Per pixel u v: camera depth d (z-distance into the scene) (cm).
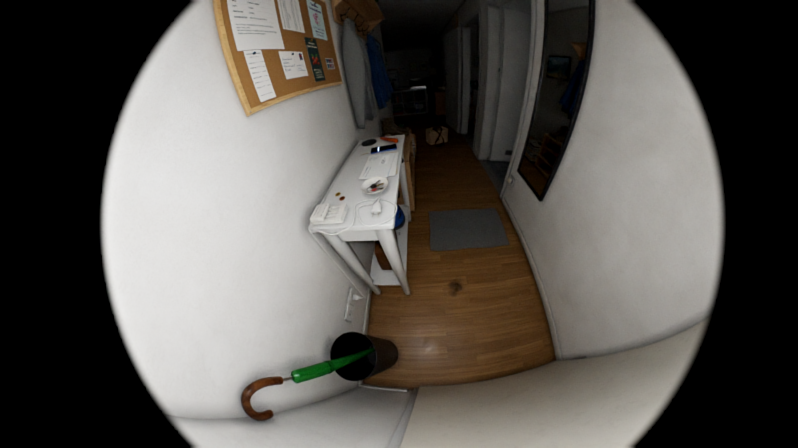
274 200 38.5
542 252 99.6
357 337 67.7
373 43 101.8
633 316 25.1
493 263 120.5
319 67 48.1
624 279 34.0
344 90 77.6
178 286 10.2
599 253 50.2
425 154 249.0
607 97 30.1
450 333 91.6
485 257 124.9
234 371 15.4
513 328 86.5
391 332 95.3
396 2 115.0
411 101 431.8
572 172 65.9
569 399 18.5
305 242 52.4
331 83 60.6
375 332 95.7
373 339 59.7
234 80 17.0
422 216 160.9
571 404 15.9
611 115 31.9
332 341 58.3
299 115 45.4
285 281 40.4
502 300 100.6
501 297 102.1
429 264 126.6
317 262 58.5
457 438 18.5
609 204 43.9
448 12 152.2
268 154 34.8
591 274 54.2
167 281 8.1
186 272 12.5
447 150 253.7
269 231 36.4
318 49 43.6
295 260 46.3
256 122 28.3
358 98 84.8
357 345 72.8
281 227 41.2
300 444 11.4
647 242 24.4
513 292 102.8
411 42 376.9
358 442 18.1
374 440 20.0
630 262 32.0
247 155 27.7
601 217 49.2
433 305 105.4
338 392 50.0
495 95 154.5
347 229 51.6
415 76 581.6
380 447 17.3
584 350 46.3
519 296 100.0
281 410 21.1
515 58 113.6
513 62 117.9
